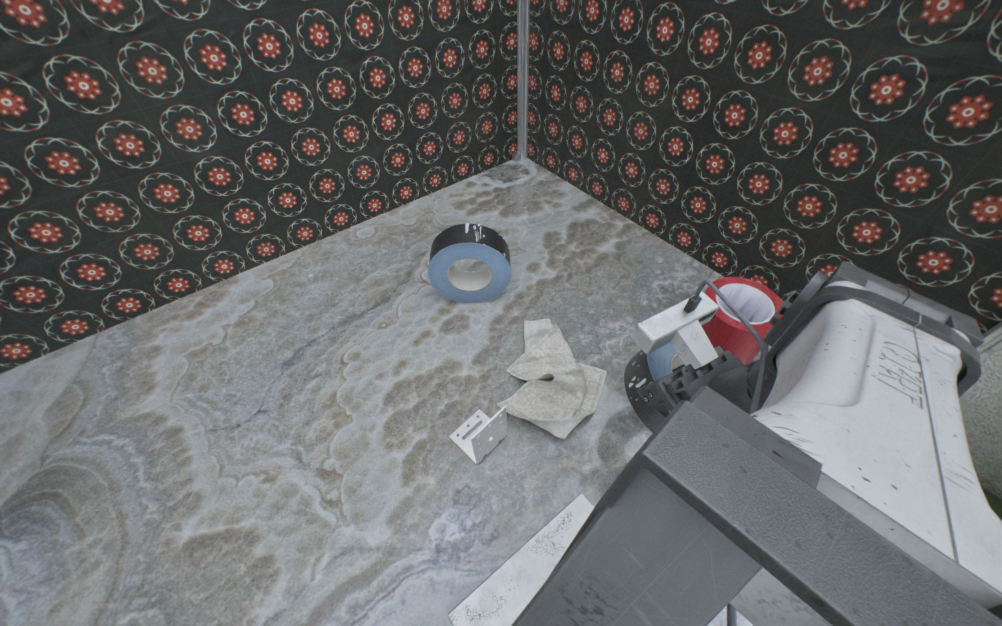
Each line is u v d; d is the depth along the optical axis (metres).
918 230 0.511
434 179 0.959
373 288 0.770
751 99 0.588
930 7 0.416
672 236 0.824
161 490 0.532
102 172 0.587
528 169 1.043
